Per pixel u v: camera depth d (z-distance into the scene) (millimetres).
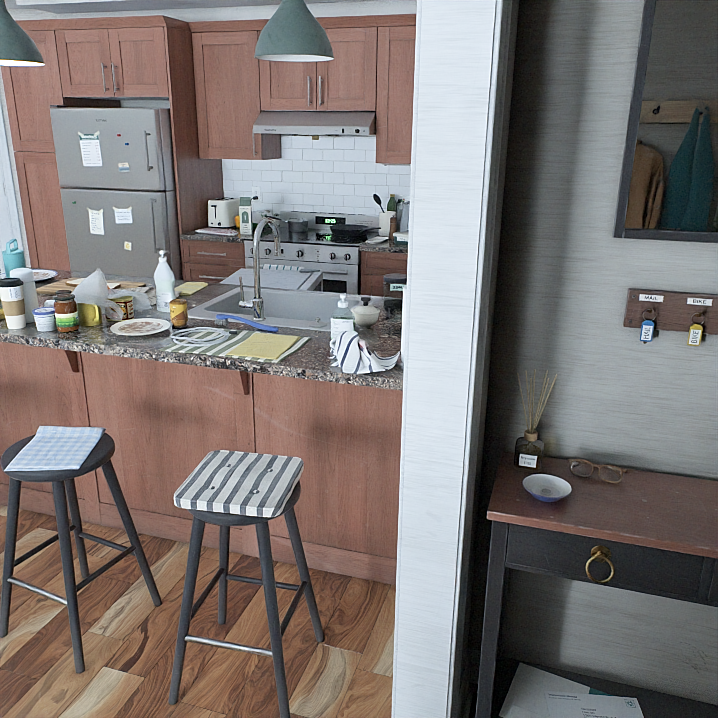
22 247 5640
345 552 2537
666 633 1830
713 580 1409
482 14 1130
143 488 2747
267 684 2067
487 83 1160
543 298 1652
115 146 4250
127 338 2292
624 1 1415
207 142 4530
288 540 2599
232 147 4497
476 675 2043
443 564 1485
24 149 4640
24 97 4524
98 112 4212
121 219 4399
